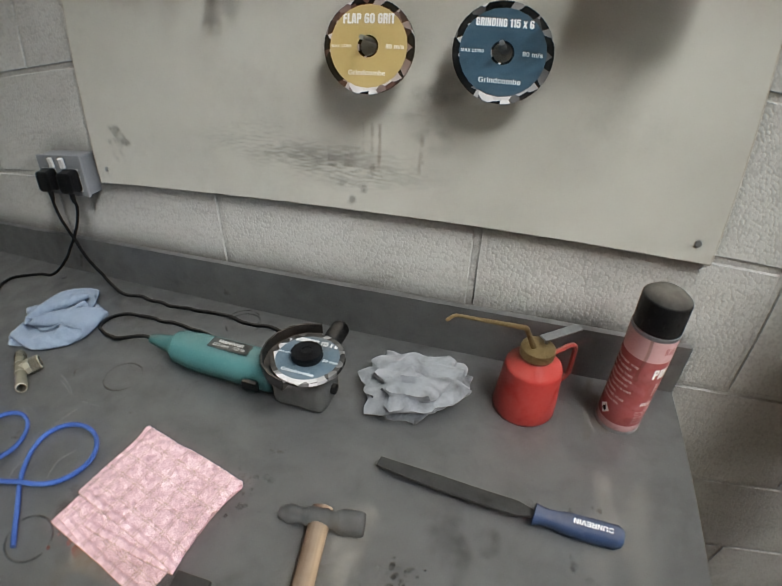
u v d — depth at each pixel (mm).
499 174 580
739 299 566
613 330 659
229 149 687
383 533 474
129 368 691
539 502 503
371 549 458
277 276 775
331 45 521
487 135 558
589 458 554
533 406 581
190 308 828
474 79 490
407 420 609
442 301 704
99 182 831
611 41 455
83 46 664
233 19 573
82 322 748
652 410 620
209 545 453
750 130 447
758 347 590
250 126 655
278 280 779
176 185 758
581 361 673
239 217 768
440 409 618
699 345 622
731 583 895
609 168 530
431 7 497
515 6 444
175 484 501
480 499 495
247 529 473
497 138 556
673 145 489
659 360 509
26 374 648
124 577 404
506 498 495
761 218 503
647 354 511
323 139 631
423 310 716
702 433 701
